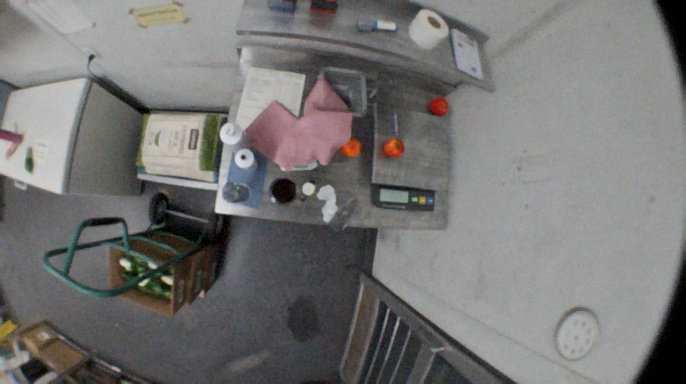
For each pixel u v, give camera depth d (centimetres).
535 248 35.0
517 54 41.8
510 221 47.1
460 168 76.5
